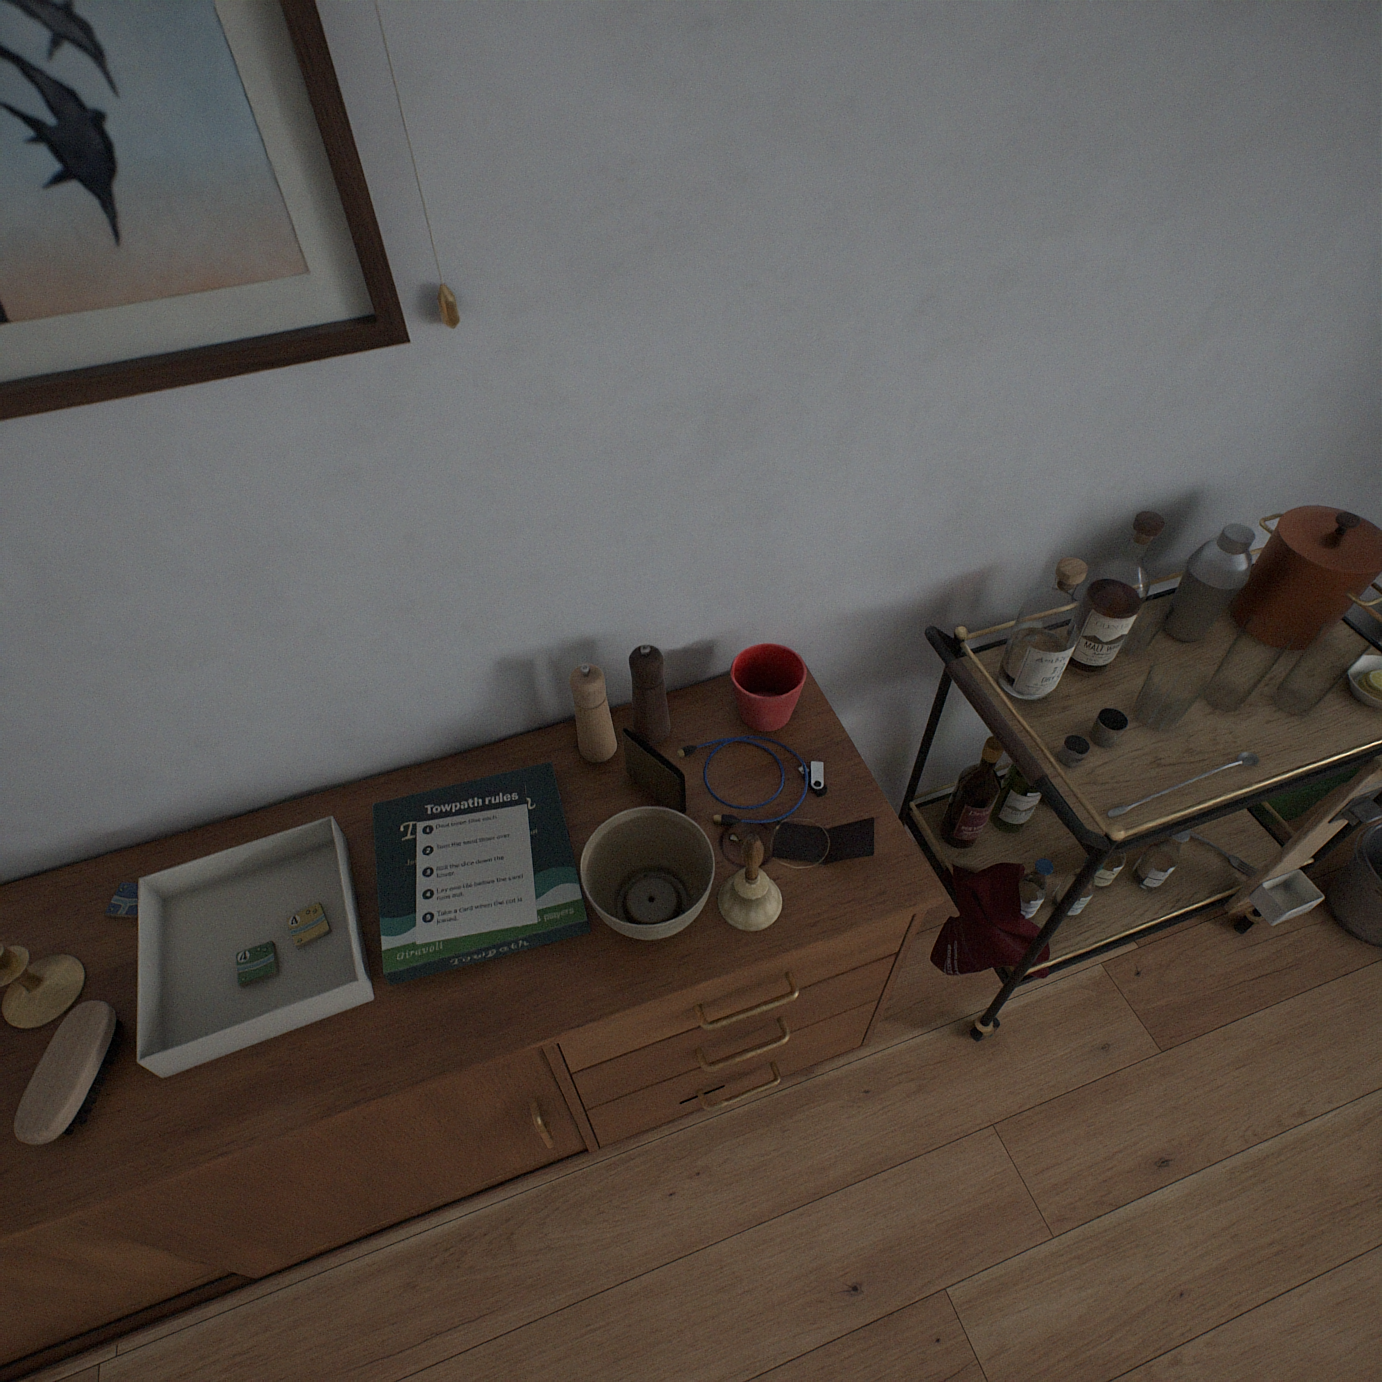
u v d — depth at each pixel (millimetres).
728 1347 1476
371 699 1170
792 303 955
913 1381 1442
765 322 961
